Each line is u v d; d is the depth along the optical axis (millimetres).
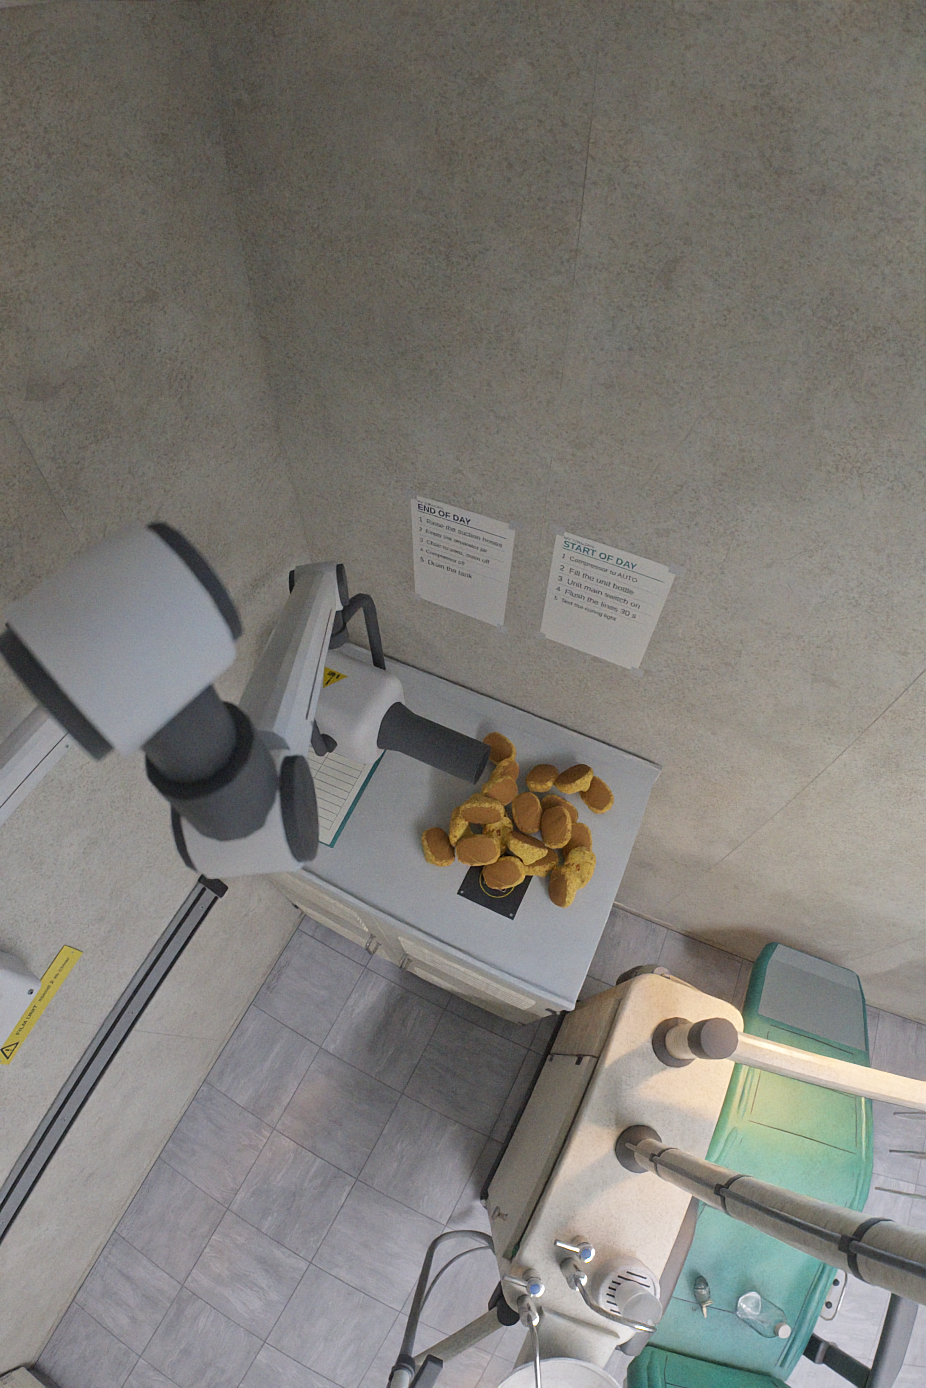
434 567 979
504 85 373
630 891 1701
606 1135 834
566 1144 840
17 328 421
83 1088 912
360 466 870
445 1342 648
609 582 825
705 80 308
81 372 515
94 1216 1058
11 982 613
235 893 1329
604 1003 1116
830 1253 287
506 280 543
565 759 1185
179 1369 928
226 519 854
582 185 429
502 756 1151
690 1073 892
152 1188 1255
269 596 1047
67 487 566
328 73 405
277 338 730
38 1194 831
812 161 323
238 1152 1351
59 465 544
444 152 448
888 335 403
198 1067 1425
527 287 540
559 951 949
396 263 574
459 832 1021
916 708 703
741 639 785
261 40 384
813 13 226
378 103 421
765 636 759
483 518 842
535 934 968
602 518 746
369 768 1163
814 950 1454
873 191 316
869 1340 921
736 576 710
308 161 498
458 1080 1513
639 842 1420
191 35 374
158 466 683
